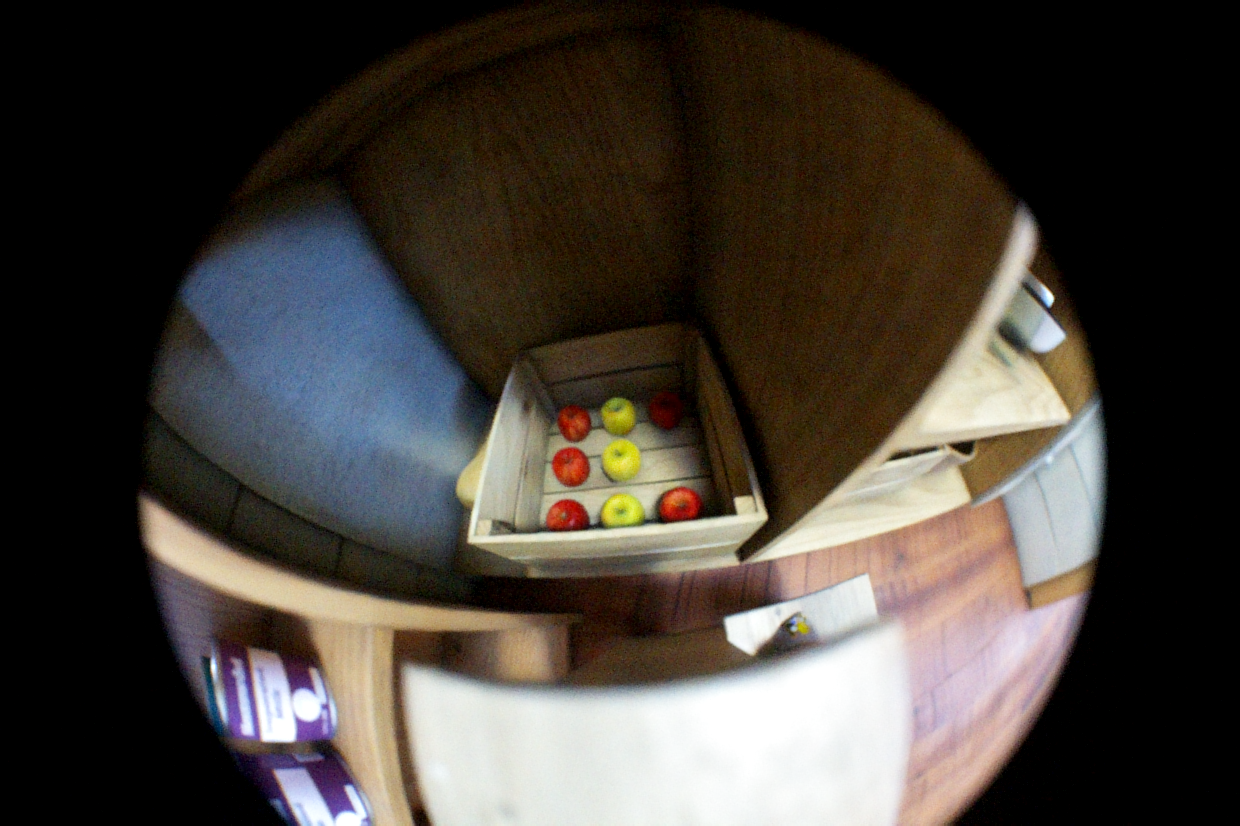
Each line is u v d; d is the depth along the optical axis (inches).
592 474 21.53
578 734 2.24
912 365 2.88
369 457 13.26
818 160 2.47
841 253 3.62
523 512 17.80
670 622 19.25
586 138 8.28
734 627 10.33
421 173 7.70
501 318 19.91
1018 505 10.02
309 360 8.22
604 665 8.37
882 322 3.31
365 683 3.56
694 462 20.43
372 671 3.80
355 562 11.61
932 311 2.03
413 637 14.20
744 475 11.93
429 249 13.05
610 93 5.45
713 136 5.67
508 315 19.76
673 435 21.95
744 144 4.41
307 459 8.63
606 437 23.04
